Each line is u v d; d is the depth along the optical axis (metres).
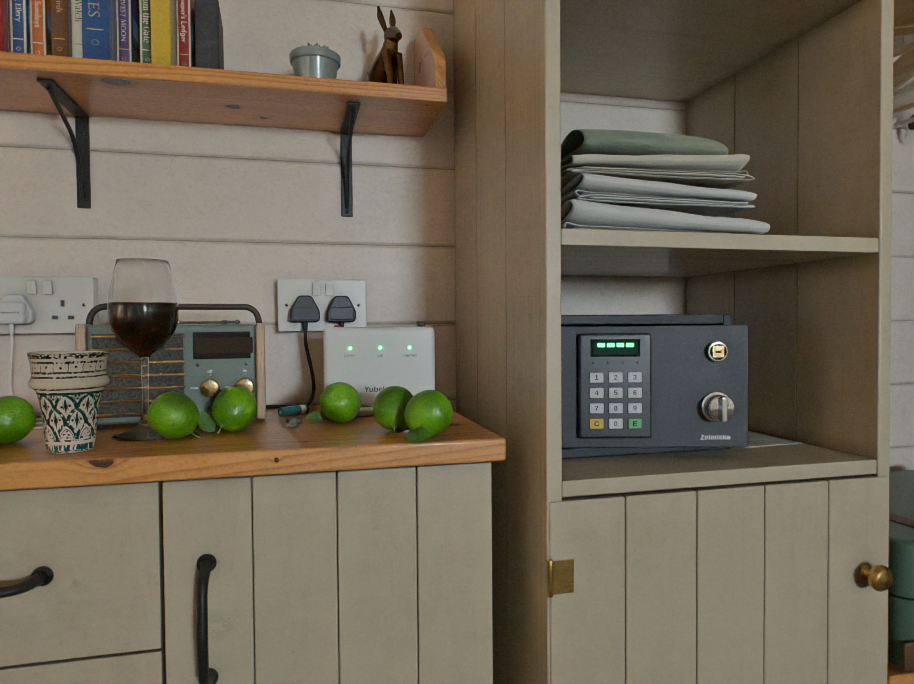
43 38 0.910
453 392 1.191
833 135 0.936
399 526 0.759
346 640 0.747
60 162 1.029
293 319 1.065
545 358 0.756
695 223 0.878
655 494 0.790
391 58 1.041
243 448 0.719
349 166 1.103
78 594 0.679
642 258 0.918
